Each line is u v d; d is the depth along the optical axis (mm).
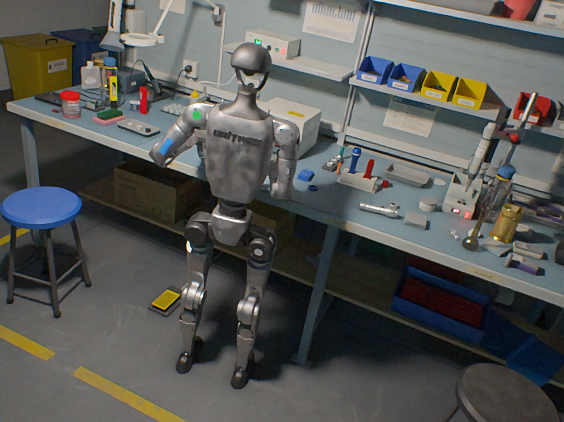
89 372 1923
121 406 1815
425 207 1839
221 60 2428
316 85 2287
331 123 2314
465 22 1936
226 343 2163
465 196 1878
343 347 2255
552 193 2045
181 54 2518
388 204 1851
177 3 2410
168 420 1794
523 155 2049
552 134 1806
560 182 2034
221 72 2466
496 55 1940
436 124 2140
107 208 2977
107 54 4411
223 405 1885
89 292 2314
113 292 2339
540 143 2003
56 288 2092
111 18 2152
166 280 2473
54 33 4192
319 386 2037
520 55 1907
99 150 3661
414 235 1673
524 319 2459
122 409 1805
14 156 3372
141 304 2296
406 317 2199
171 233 2847
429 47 2027
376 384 2096
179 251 2705
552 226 1886
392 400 2035
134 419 1778
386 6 2028
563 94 1903
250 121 1420
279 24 2244
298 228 2865
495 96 2001
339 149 2279
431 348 2344
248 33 2161
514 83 1955
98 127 2059
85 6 4615
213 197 3027
